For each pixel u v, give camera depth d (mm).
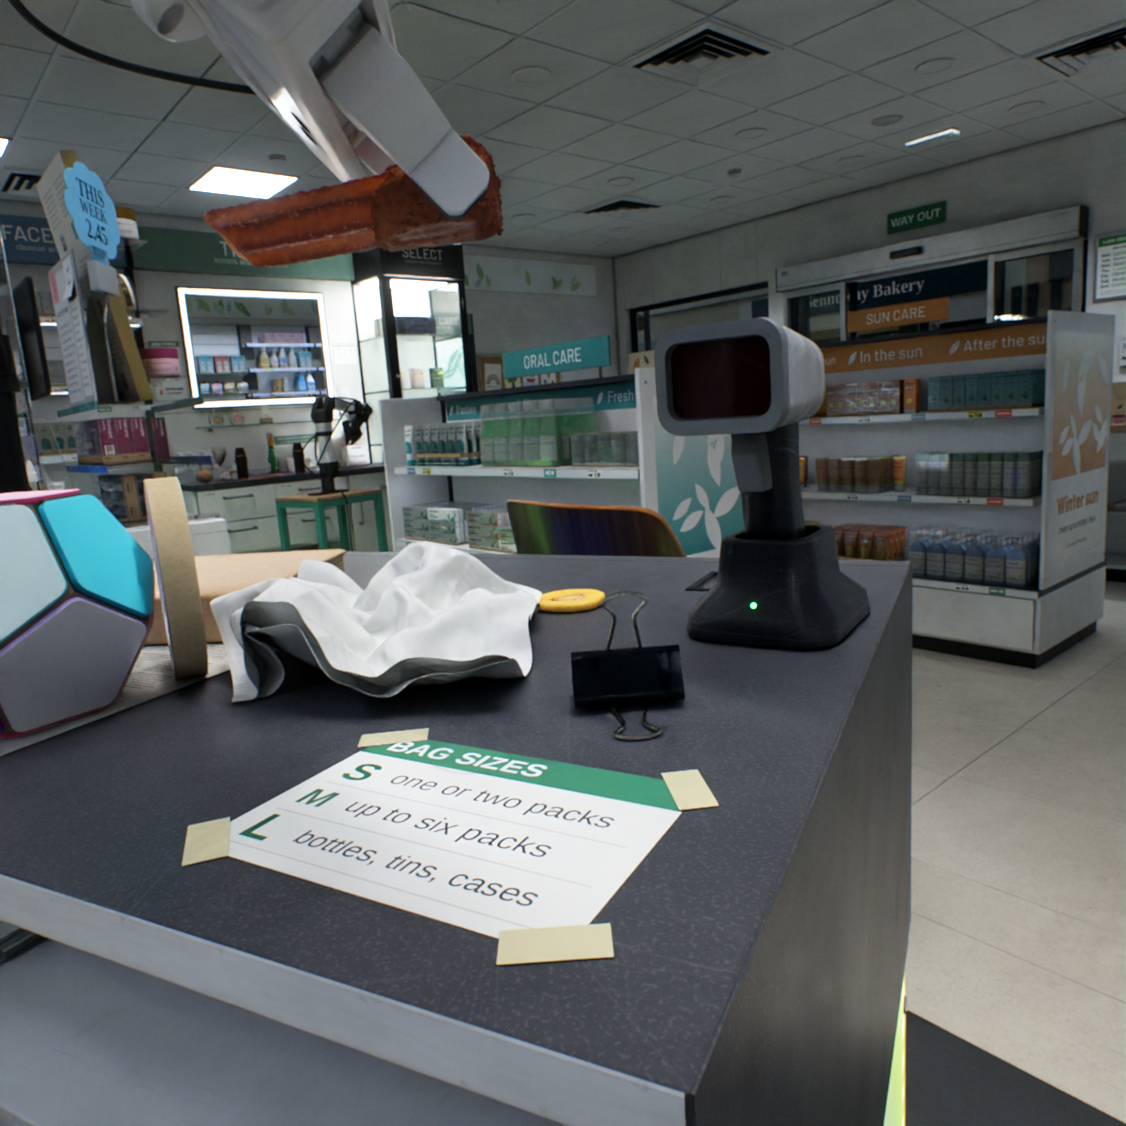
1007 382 3288
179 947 237
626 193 6858
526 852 265
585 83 4492
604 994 198
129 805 319
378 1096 304
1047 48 4444
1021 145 6222
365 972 212
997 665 3407
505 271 8656
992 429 3613
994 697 3060
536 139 5347
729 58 4279
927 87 4896
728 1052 192
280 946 225
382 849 273
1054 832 2117
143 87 4164
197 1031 344
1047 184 6163
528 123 5046
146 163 5300
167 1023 350
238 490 4118
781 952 243
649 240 8801
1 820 314
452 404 3511
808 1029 285
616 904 234
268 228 281
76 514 417
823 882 308
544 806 295
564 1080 182
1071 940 1705
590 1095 179
